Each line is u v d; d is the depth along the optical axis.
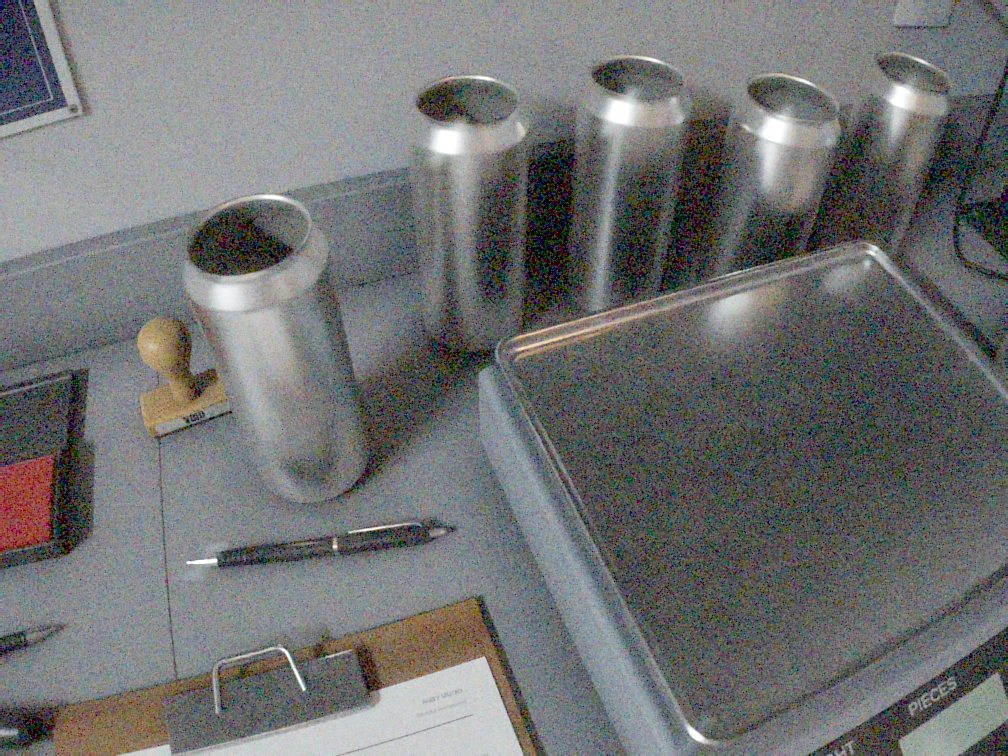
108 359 0.486
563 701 0.338
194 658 0.348
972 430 0.336
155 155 0.431
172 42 0.386
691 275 0.544
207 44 0.394
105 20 0.361
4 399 0.456
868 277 0.413
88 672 0.337
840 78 0.557
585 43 0.473
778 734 0.255
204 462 0.430
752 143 0.400
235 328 0.304
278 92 0.431
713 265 0.474
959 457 0.325
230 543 0.394
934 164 0.639
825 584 0.285
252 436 0.366
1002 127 0.632
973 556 0.289
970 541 0.294
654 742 0.263
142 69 0.390
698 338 0.378
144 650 0.348
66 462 0.418
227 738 0.311
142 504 0.409
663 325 0.384
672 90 0.435
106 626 0.356
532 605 0.373
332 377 0.351
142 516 0.403
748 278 0.404
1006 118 0.625
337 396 0.362
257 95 0.428
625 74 0.441
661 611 0.279
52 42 0.354
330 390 0.354
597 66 0.419
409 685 0.338
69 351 0.487
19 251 0.439
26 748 0.297
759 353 0.371
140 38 0.377
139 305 0.482
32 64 0.358
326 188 0.480
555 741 0.325
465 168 0.380
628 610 0.272
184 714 0.317
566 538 0.318
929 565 0.288
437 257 0.431
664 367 0.365
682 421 0.342
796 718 0.259
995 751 0.258
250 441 0.373
